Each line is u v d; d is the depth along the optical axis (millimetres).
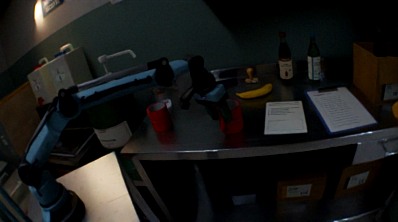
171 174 1588
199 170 1536
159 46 1171
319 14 892
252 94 887
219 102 610
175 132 819
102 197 591
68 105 417
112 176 677
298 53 1035
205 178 1452
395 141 516
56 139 444
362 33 862
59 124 462
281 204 1099
